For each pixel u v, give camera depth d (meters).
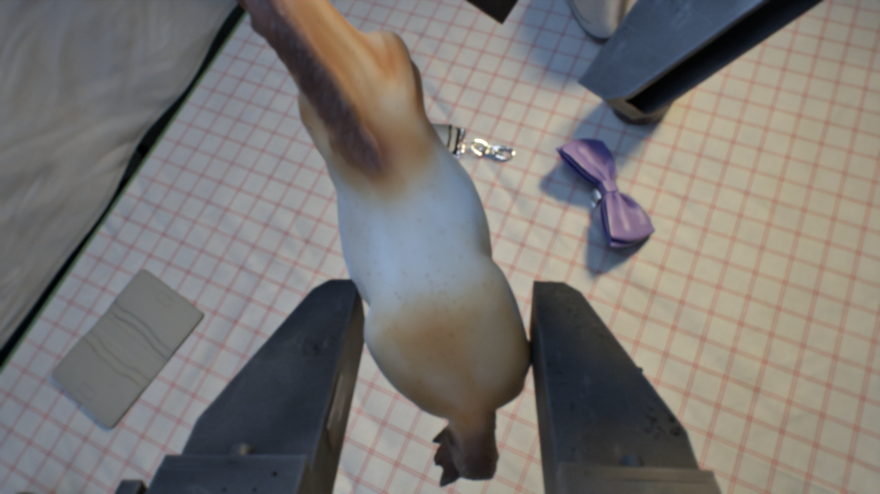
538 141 0.615
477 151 0.620
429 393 0.181
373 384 0.539
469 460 0.196
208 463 0.135
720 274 0.537
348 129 0.163
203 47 0.714
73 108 0.589
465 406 0.183
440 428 0.516
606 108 0.620
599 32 0.617
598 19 0.606
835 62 0.606
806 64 0.610
